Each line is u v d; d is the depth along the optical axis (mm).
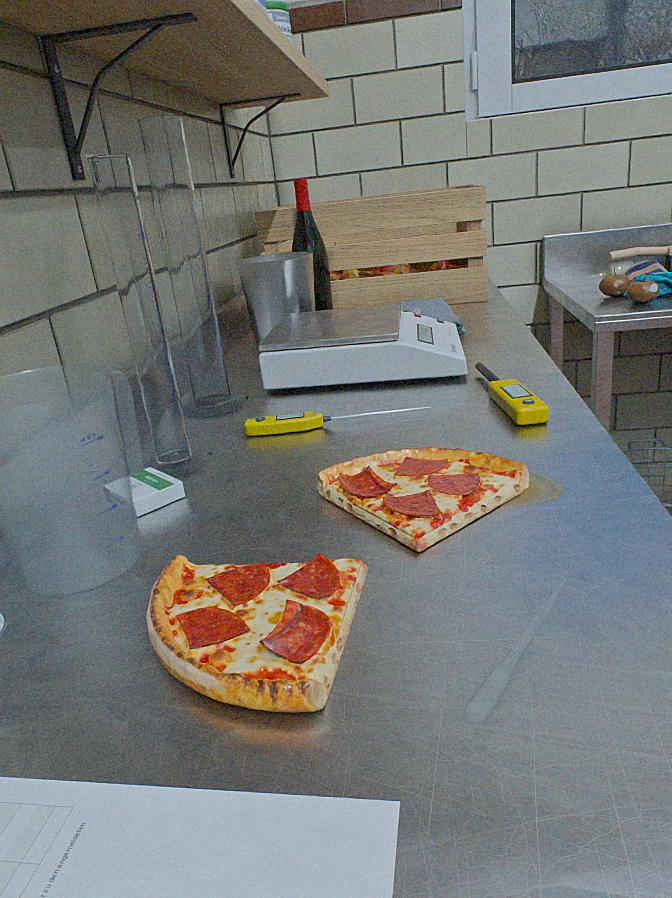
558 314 1873
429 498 567
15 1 592
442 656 405
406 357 930
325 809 314
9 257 638
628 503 556
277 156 1876
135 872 295
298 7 1737
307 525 582
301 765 340
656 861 275
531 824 296
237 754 351
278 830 307
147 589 513
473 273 1442
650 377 2003
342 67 1773
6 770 359
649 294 1441
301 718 370
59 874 298
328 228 1439
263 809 318
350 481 617
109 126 868
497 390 810
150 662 430
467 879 276
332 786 326
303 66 1119
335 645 414
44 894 290
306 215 1373
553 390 849
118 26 702
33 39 703
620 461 633
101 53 823
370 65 1764
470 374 955
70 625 479
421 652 411
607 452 655
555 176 1819
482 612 441
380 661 407
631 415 2054
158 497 644
